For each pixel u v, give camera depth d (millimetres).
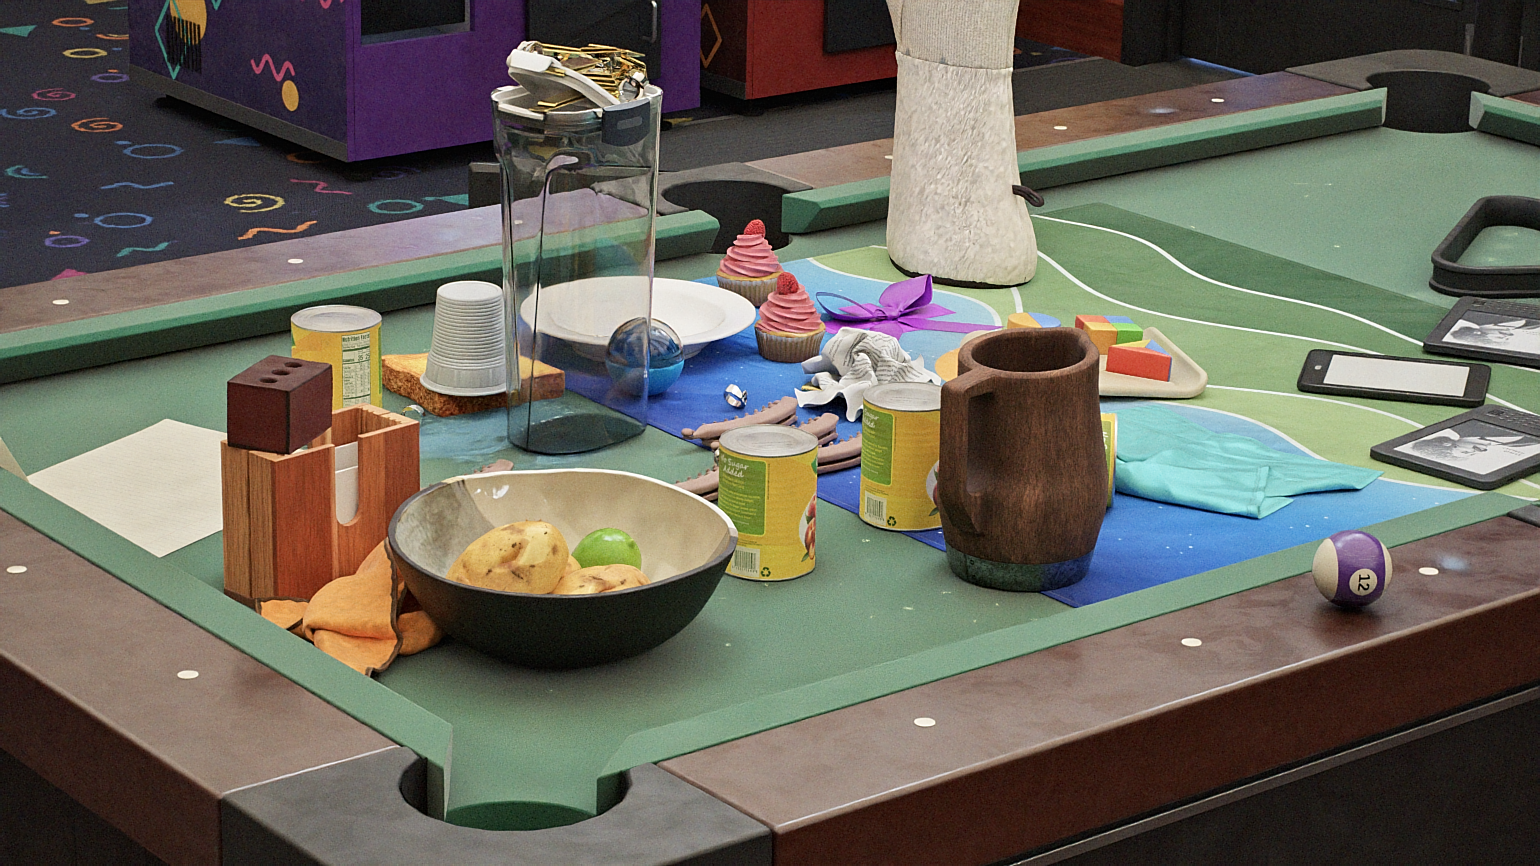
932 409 2813
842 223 3712
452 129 6993
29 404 3107
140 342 3205
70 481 2914
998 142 3492
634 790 2248
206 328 3243
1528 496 2959
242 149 7145
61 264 6319
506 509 2679
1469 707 2646
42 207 6686
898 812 2265
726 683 2538
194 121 7362
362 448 2660
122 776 2330
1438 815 2656
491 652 2522
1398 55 4389
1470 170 4026
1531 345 3341
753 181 3732
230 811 2220
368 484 2672
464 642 2534
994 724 2367
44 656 2444
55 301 3254
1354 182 3962
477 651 2585
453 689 2516
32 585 2571
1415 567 2670
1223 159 4050
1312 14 7768
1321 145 4124
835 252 3637
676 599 2504
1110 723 2375
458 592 2486
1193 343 3355
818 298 3471
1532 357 3298
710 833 2190
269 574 2635
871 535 2837
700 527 2638
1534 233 3770
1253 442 3054
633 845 2171
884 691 2420
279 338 3310
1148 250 3666
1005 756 2319
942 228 3513
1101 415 2893
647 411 3123
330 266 3388
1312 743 2509
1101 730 2368
